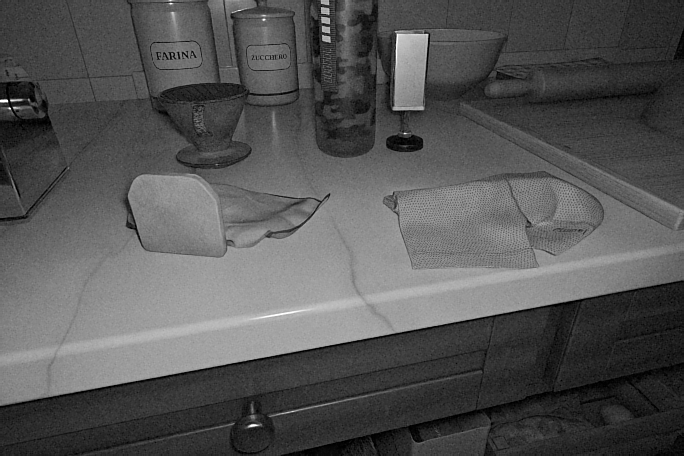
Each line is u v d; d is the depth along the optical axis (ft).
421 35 1.596
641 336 1.430
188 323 0.908
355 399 1.234
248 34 2.312
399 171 1.621
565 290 1.114
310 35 2.842
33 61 2.553
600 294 1.156
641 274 1.155
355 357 1.152
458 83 2.400
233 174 1.617
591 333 1.348
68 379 0.883
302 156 1.776
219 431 1.164
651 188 1.302
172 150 1.862
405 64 1.647
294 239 1.200
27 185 1.312
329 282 1.025
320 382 1.185
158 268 1.085
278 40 2.341
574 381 1.453
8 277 1.060
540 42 3.240
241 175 1.607
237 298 0.977
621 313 1.335
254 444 1.074
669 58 3.570
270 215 1.275
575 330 1.322
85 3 2.480
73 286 1.024
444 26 3.018
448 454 2.332
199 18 2.226
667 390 2.907
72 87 2.663
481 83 2.999
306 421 1.228
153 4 2.119
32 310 0.950
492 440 2.604
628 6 3.268
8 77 1.284
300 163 1.707
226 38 2.734
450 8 2.969
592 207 1.194
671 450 3.047
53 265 1.103
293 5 2.735
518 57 3.161
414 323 1.042
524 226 1.146
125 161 1.752
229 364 1.060
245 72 2.433
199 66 2.304
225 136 1.631
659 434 2.885
